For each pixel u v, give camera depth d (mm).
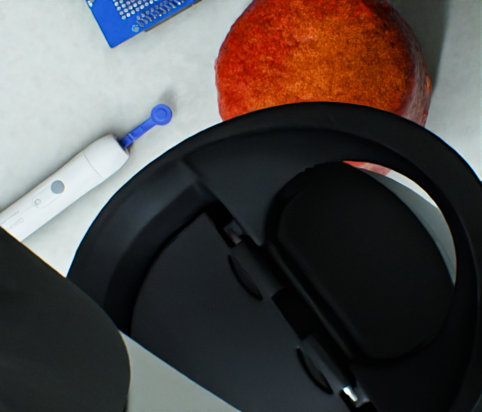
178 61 622
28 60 636
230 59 556
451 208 200
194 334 225
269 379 221
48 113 633
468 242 198
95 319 71
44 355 61
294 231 230
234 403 223
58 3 636
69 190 611
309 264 229
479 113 594
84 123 629
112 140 610
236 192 217
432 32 600
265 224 219
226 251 221
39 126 633
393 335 226
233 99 555
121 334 76
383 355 226
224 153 213
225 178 216
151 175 216
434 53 600
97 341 68
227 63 556
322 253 229
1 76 639
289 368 219
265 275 219
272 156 212
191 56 621
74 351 64
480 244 197
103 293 224
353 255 228
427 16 601
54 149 631
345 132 203
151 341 227
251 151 212
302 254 230
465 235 198
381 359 225
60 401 57
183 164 214
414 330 225
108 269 223
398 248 227
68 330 67
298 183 230
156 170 215
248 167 214
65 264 625
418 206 265
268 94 550
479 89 594
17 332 63
